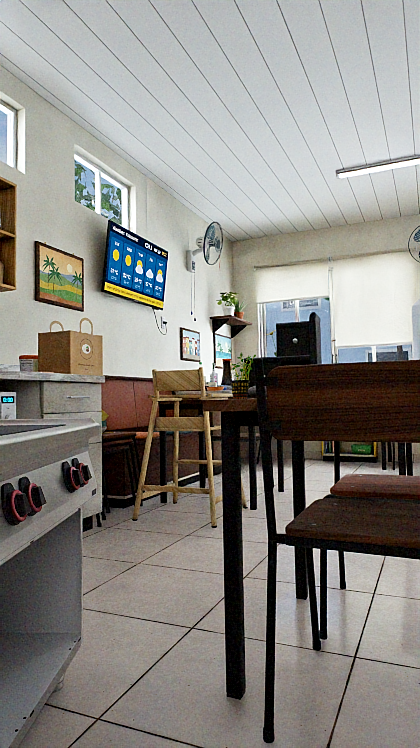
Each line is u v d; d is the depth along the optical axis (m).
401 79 3.418
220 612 1.816
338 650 1.529
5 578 1.420
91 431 1.346
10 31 2.909
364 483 1.761
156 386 3.326
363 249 6.194
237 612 1.299
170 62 3.202
